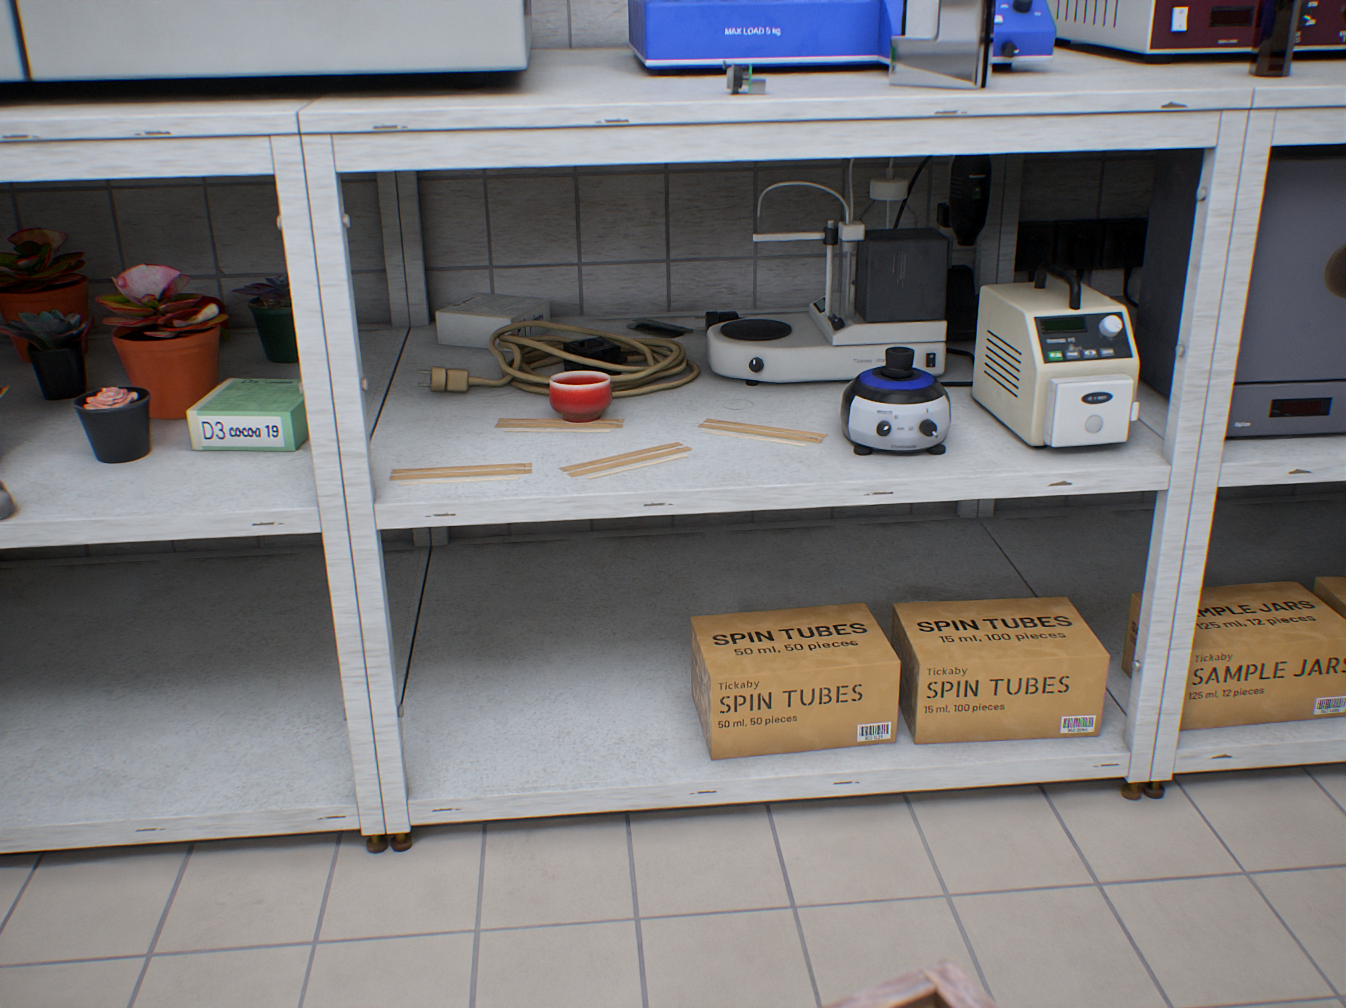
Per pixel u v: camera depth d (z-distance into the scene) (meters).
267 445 1.651
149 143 1.322
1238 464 1.576
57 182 2.104
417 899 1.595
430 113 1.331
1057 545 2.316
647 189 2.195
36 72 1.359
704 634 1.777
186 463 1.620
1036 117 1.394
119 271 2.167
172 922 1.563
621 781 1.681
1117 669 1.920
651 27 1.573
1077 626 1.783
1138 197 2.279
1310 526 2.375
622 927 1.544
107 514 1.478
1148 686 1.686
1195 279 1.487
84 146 1.317
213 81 1.637
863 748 1.741
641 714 1.826
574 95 1.422
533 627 2.064
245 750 1.758
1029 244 2.228
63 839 1.624
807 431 1.693
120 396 1.613
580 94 1.431
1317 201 1.522
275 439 1.647
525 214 2.192
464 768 1.712
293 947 1.521
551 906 1.580
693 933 1.533
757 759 1.721
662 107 1.350
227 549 2.373
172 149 1.326
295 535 2.375
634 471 1.575
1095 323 1.597
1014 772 1.720
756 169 2.201
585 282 2.246
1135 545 2.311
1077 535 2.353
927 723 1.735
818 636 1.767
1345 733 1.759
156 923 1.562
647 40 1.580
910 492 1.550
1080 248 2.238
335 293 1.396
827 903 1.579
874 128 1.383
